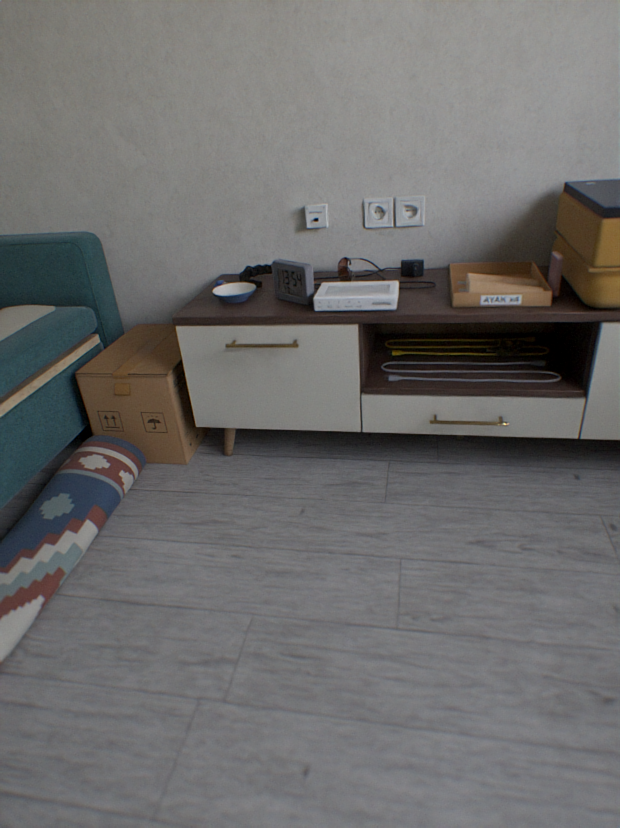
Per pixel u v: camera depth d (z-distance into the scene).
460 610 1.102
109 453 1.515
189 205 1.682
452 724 0.904
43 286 1.700
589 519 1.303
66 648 1.095
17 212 1.796
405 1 1.339
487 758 0.854
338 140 1.518
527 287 1.289
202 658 1.051
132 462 1.537
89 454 1.503
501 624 1.066
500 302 1.281
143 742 0.917
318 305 1.340
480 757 0.856
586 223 1.208
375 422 1.451
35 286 1.704
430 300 1.366
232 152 1.584
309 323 1.346
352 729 0.910
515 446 1.592
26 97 1.612
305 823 0.796
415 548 1.263
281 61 1.449
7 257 1.678
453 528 1.312
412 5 1.341
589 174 1.449
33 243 1.651
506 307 1.281
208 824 0.804
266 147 1.560
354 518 1.370
